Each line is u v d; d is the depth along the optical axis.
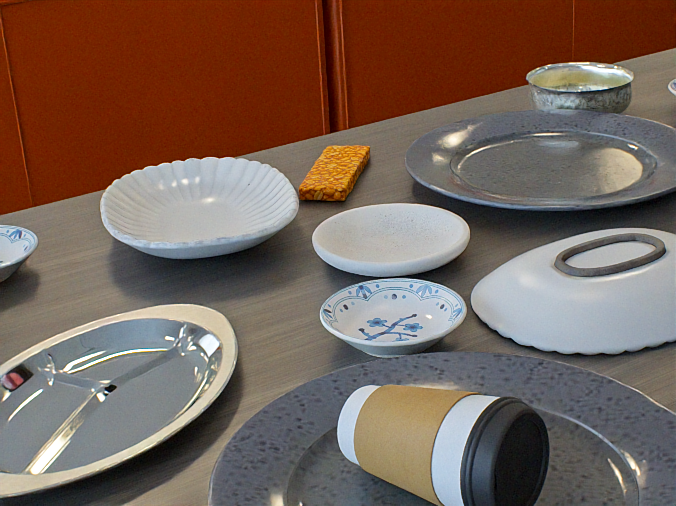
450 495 0.606
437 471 0.607
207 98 1.937
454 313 0.828
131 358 0.833
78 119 1.832
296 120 2.041
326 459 0.692
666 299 0.822
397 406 0.637
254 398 0.775
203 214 1.049
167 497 0.680
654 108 1.283
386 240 0.986
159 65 1.877
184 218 1.043
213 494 0.642
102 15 1.802
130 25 1.831
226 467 0.665
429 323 0.837
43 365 0.815
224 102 1.955
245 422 0.707
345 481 0.671
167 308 0.869
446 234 0.975
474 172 1.113
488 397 0.620
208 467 0.705
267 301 0.905
